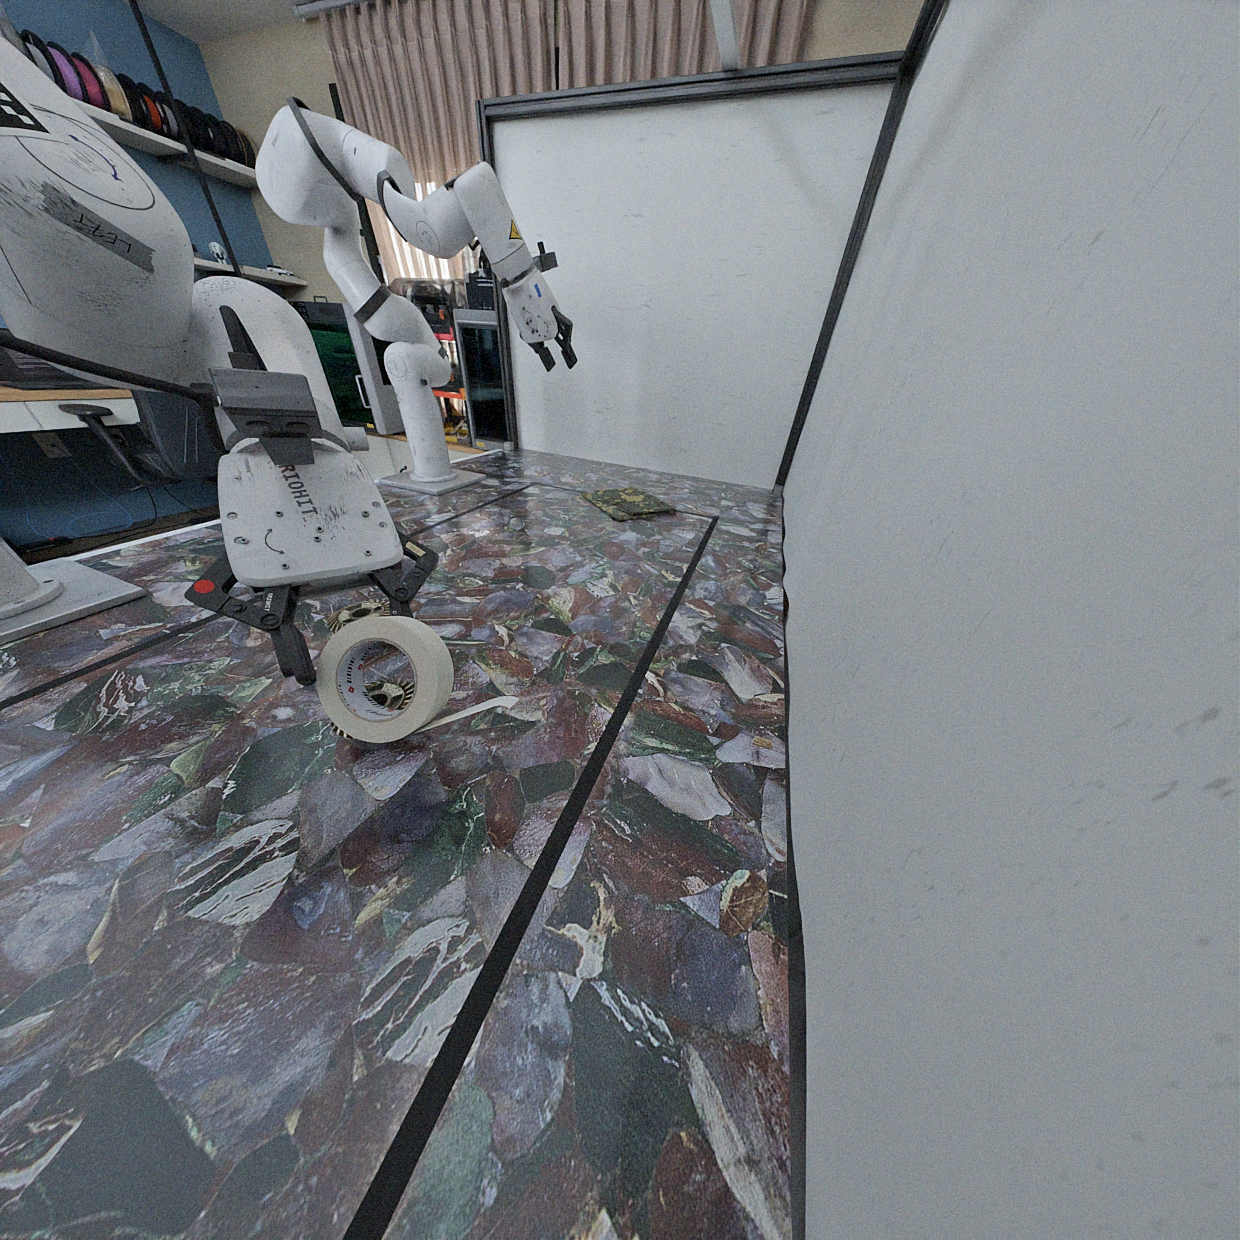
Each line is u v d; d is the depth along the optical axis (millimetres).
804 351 1048
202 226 2253
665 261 1054
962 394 219
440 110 1765
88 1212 157
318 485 269
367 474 294
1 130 168
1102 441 123
